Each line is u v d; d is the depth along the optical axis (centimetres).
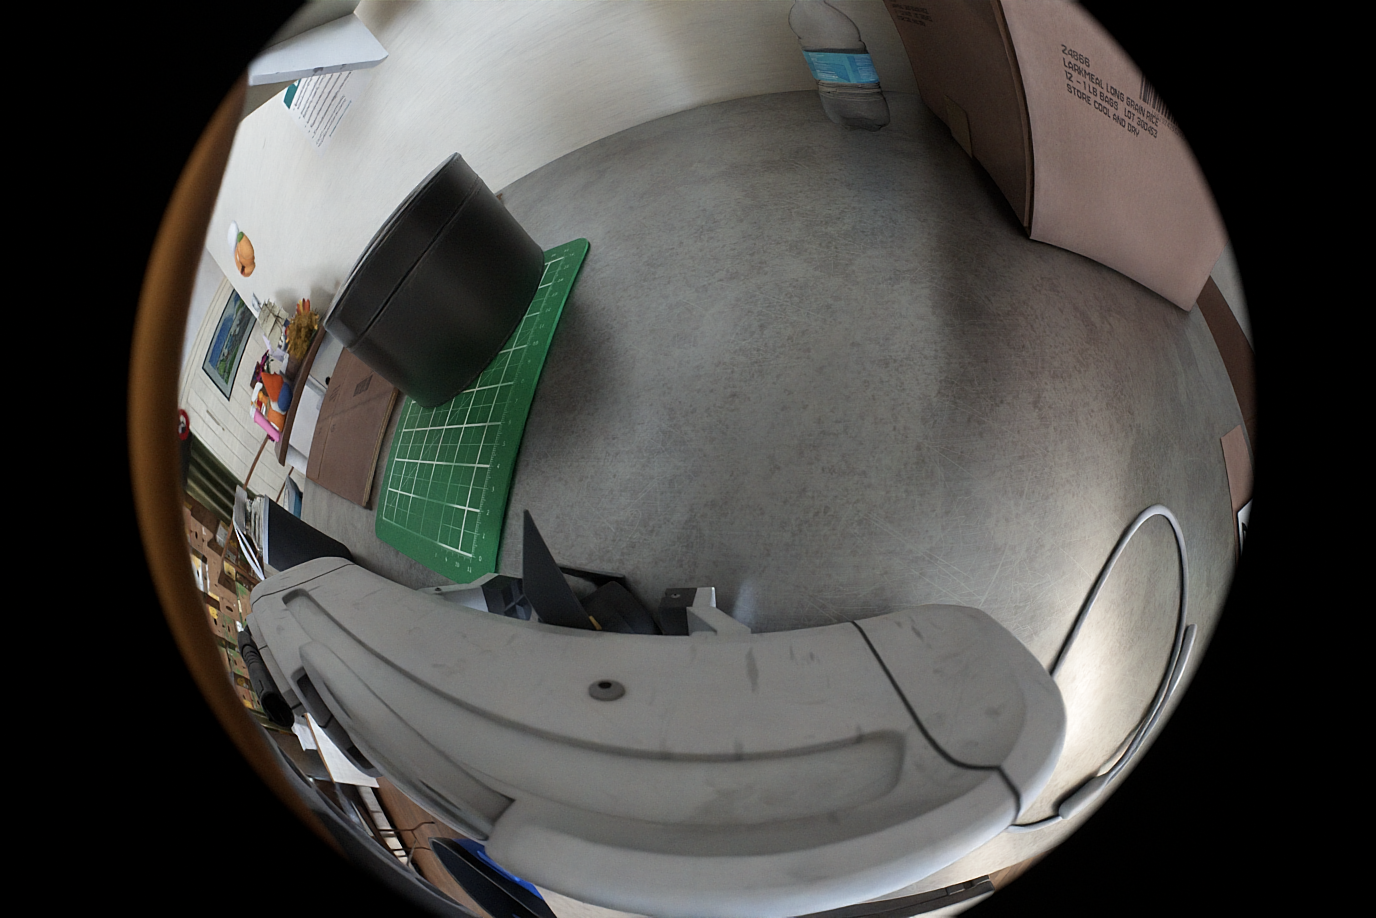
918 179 18.6
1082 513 8.1
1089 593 6.0
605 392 19.4
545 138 42.7
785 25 23.3
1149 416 5.9
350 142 27.8
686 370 18.2
